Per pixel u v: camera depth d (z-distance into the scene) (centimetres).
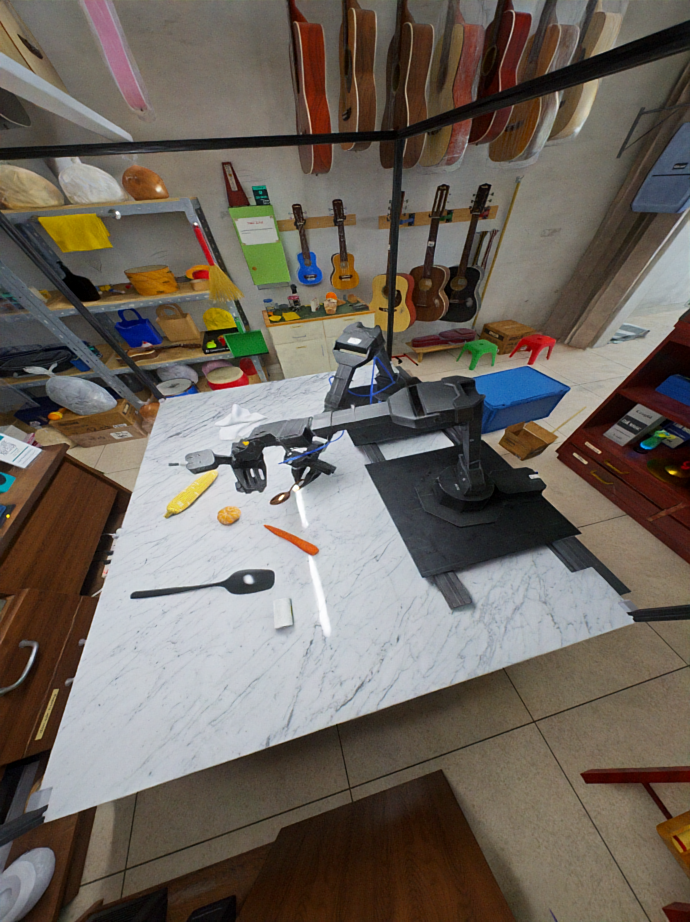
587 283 254.4
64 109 40.4
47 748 73.0
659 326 311.4
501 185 196.7
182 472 91.4
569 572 62.3
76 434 196.3
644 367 116.8
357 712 47.5
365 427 97.0
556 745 88.1
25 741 69.3
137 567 68.4
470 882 46.1
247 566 67.2
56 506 101.7
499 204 205.9
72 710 49.7
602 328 266.5
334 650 54.1
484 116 141.0
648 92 175.4
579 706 94.2
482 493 65.6
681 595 116.8
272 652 54.4
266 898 54.7
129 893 73.1
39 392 238.3
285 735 46.0
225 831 79.5
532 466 172.4
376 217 194.6
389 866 53.8
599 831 76.3
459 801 81.2
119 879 74.7
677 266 289.6
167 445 101.8
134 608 61.6
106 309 157.0
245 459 53.7
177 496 79.4
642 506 133.7
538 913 68.3
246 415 111.2
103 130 53.4
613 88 170.2
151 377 247.5
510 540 64.3
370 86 121.5
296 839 69.9
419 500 73.6
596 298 251.9
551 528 65.9
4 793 76.6
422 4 131.6
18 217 121.6
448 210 199.4
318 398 119.3
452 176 186.2
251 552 69.7
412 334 280.2
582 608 57.1
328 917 47.2
